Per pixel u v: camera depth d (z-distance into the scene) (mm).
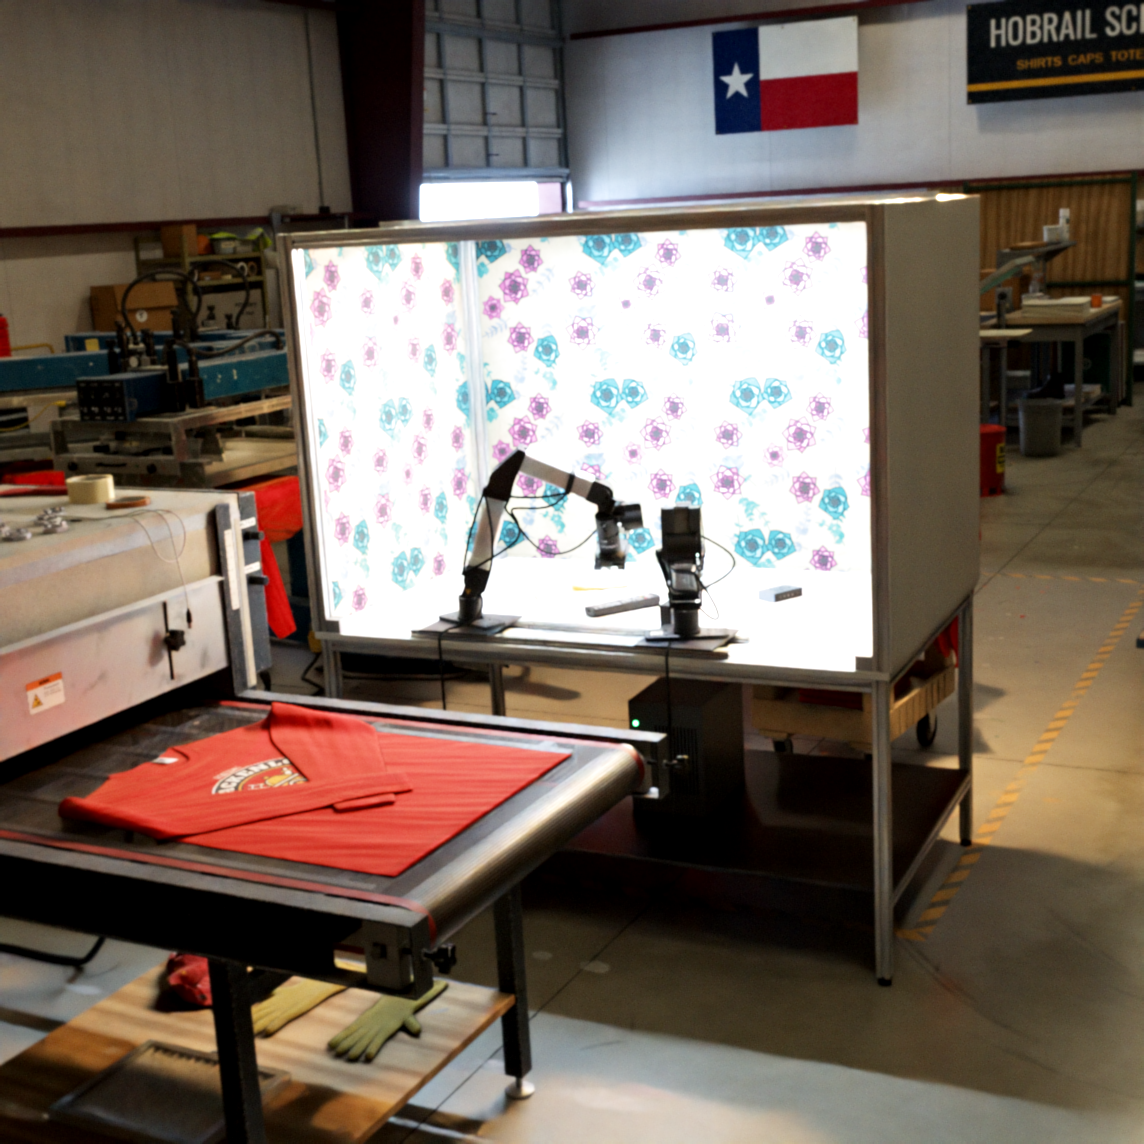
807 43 15776
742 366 4538
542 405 4833
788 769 4550
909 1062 3418
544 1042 3584
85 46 11304
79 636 3061
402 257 4518
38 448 6233
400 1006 3252
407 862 2520
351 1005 3293
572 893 4360
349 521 4337
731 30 16090
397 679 6476
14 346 10873
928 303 3714
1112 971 3763
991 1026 3546
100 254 11537
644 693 4294
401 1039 3145
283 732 3193
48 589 2994
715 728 4252
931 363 3767
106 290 11198
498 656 4009
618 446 4756
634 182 17132
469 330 4847
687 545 3579
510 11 16049
